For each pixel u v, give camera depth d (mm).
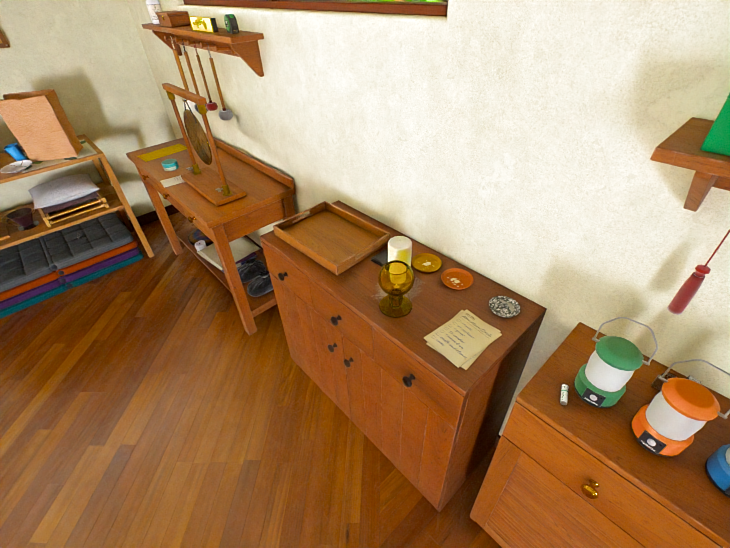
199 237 2703
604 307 969
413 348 1003
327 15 1229
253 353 2087
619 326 962
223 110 2009
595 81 762
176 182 2008
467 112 1008
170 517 1465
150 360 2078
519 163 963
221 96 1967
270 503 1489
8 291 2351
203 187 1884
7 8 2183
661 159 577
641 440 756
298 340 1717
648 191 780
